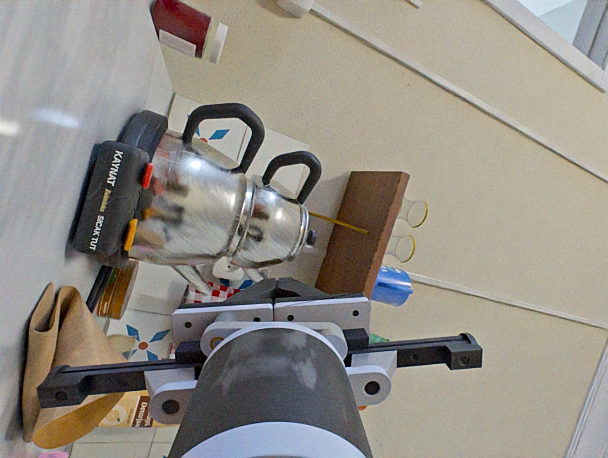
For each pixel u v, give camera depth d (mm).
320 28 711
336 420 75
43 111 172
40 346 239
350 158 786
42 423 256
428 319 960
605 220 1191
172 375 122
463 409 1081
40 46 153
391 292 643
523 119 967
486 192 961
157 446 727
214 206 372
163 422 111
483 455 1158
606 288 1264
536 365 1184
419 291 930
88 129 243
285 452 61
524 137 980
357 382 116
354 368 118
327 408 78
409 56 799
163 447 732
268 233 409
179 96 631
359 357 130
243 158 418
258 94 687
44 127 178
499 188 977
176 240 362
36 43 149
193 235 368
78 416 344
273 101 701
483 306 1035
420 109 834
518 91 942
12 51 135
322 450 64
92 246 270
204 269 702
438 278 948
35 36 147
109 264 370
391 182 615
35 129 169
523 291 1093
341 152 776
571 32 1926
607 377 1314
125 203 276
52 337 248
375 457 974
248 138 690
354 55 748
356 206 716
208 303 142
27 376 253
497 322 1071
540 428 1257
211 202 369
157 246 361
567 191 1090
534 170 1018
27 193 181
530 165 1008
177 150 363
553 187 1062
